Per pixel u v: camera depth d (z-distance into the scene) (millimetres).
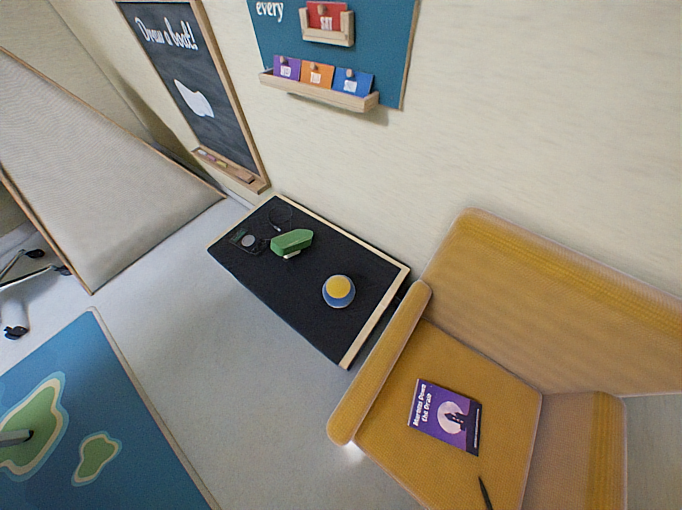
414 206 612
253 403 931
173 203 1454
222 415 904
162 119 1472
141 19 748
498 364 675
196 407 919
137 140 1226
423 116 424
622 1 205
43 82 923
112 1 763
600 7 216
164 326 1128
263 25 474
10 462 789
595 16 222
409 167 531
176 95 1026
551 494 450
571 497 413
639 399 495
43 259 1392
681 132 237
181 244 1450
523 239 414
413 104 419
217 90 778
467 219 455
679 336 319
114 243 1263
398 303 1143
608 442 422
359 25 364
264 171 1024
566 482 437
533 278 421
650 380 391
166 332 1110
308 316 702
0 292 1141
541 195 388
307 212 970
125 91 1567
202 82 801
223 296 1229
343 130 575
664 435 419
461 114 380
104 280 1259
